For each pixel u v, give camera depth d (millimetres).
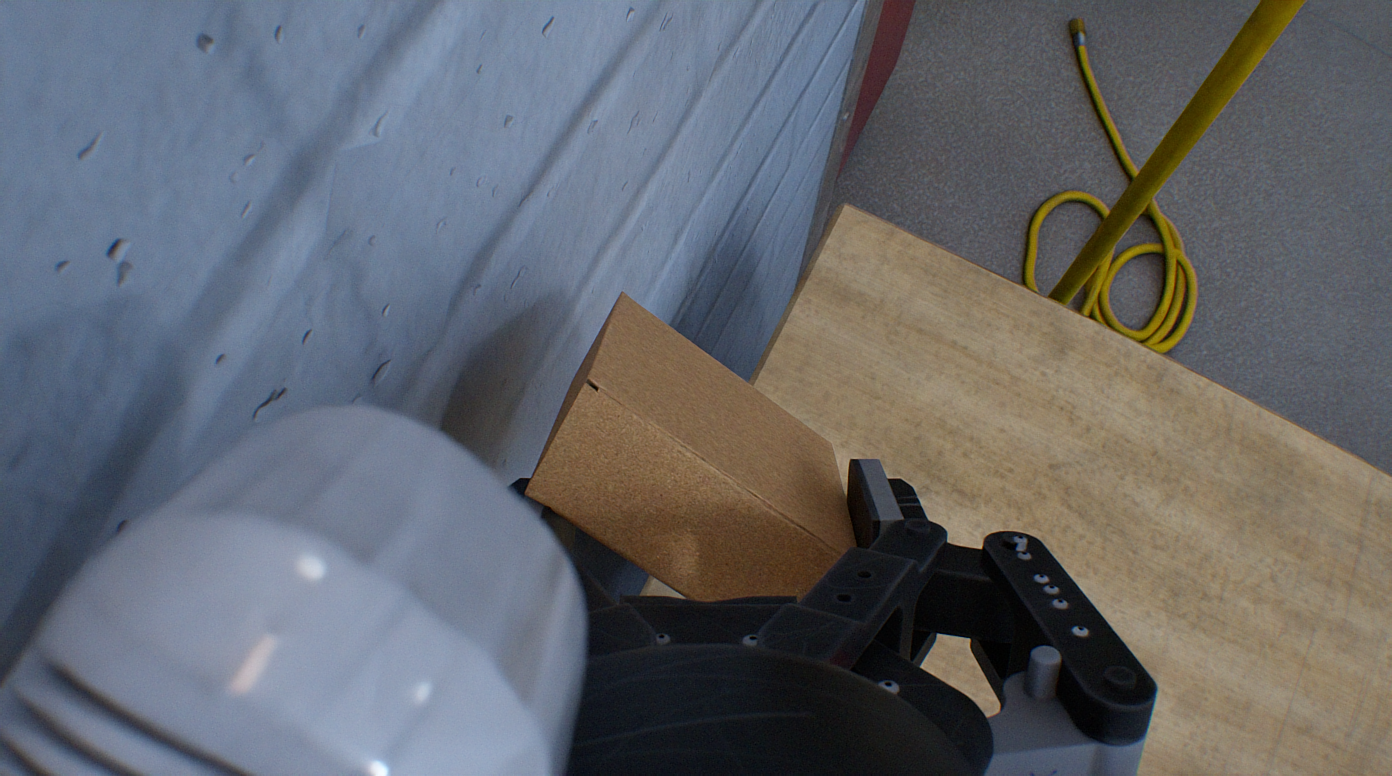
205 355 133
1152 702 133
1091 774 137
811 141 622
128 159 101
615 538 203
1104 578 373
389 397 202
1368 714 356
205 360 134
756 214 548
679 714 93
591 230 282
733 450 212
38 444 105
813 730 93
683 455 196
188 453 139
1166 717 356
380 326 184
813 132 612
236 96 114
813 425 389
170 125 105
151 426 127
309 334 159
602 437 195
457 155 182
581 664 55
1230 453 390
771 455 226
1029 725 140
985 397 395
